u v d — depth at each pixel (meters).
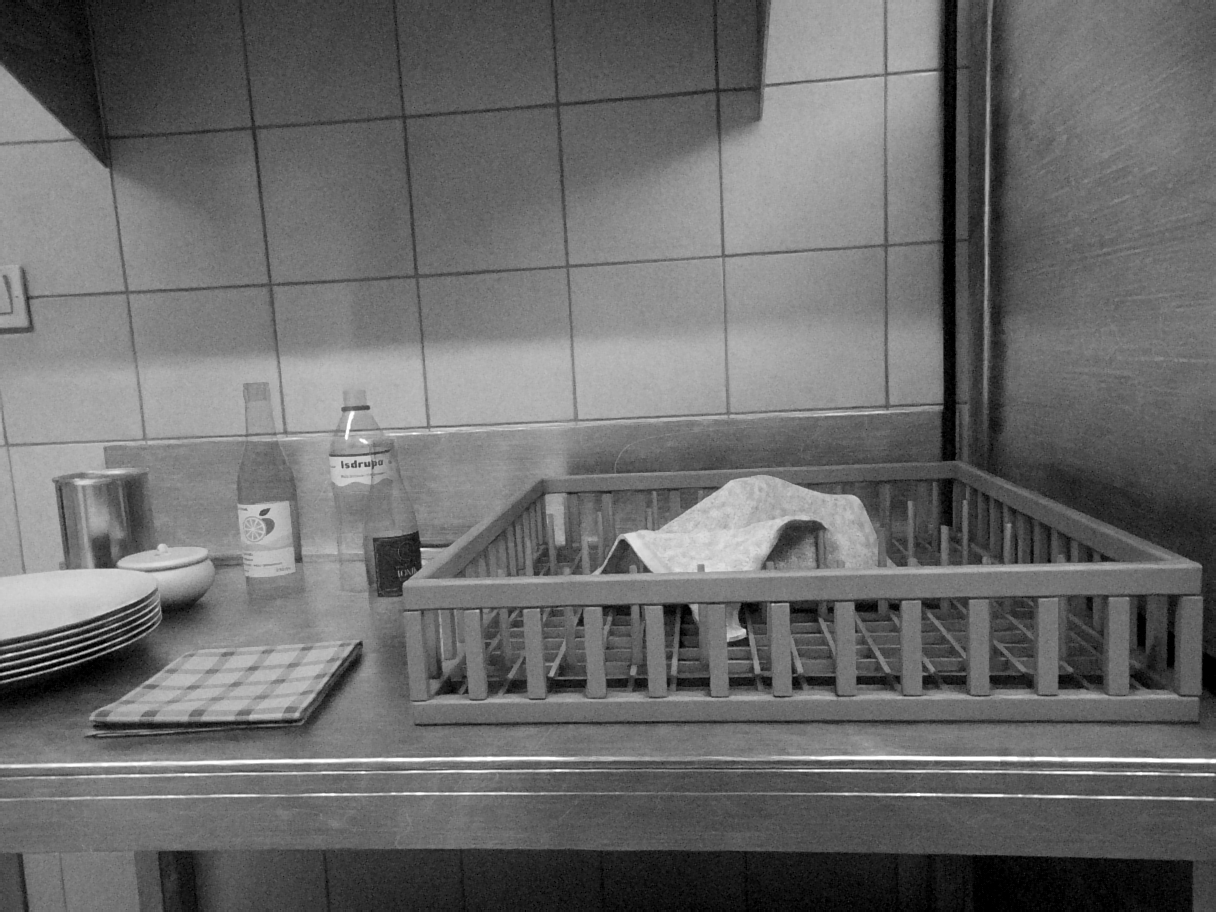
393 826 0.560
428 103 1.185
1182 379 0.657
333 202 1.215
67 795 0.580
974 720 0.581
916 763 0.521
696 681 0.653
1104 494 0.788
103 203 1.247
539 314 1.206
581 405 1.216
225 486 1.274
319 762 0.560
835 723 0.590
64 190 1.250
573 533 1.097
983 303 1.083
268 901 1.360
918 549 1.011
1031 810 0.518
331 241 1.222
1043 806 0.517
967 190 1.132
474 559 0.772
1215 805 0.507
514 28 1.162
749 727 0.590
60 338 1.279
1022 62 0.947
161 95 1.220
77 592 0.882
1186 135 0.643
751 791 0.534
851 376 1.175
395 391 1.240
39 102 1.125
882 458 1.177
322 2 1.183
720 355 1.188
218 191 1.229
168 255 1.247
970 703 0.580
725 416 1.198
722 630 0.590
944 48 1.101
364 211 1.212
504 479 1.232
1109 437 0.774
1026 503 0.814
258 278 1.239
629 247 1.183
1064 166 0.848
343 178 1.209
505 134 1.181
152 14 1.207
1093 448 0.806
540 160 1.181
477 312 1.214
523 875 1.313
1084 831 0.517
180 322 1.258
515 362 1.218
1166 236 0.672
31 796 0.582
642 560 0.755
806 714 0.592
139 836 0.578
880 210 1.145
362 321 1.232
